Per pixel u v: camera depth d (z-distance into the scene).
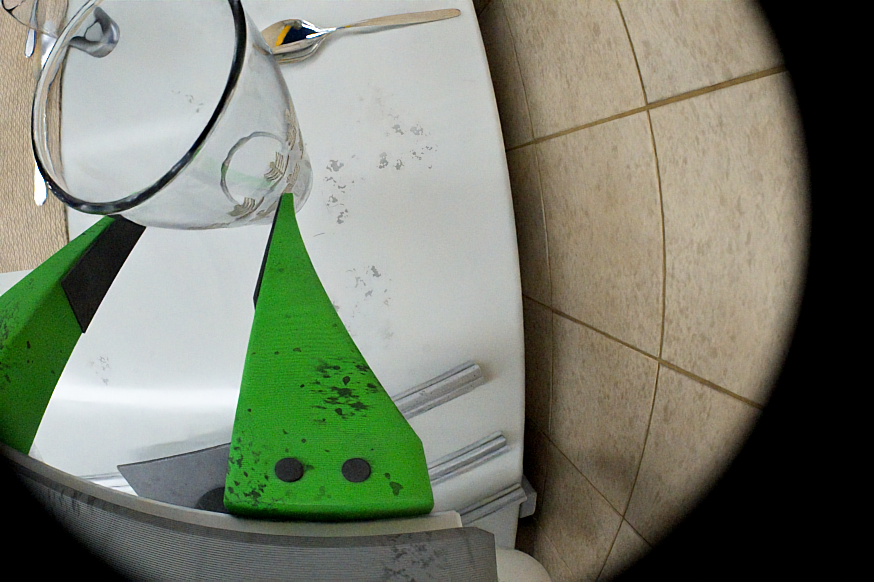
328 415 0.061
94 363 0.321
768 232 0.132
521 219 0.499
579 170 0.347
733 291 0.163
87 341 0.320
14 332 0.064
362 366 0.073
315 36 0.331
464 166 0.347
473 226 0.348
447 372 0.346
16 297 0.075
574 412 0.379
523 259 0.507
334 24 0.336
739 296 0.157
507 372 0.354
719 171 0.172
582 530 0.317
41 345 0.073
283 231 0.121
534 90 0.406
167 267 0.328
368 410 0.062
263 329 0.080
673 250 0.226
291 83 0.334
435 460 0.348
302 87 0.335
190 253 0.329
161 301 0.327
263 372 0.069
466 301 0.349
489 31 0.485
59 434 0.315
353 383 0.068
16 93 0.303
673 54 0.191
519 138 0.468
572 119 0.343
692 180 0.199
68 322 0.088
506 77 0.469
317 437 0.056
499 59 0.477
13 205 0.306
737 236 0.160
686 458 0.182
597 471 0.313
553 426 0.431
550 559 0.383
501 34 0.453
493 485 0.357
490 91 0.349
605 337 0.323
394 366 0.345
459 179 0.347
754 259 0.145
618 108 0.270
